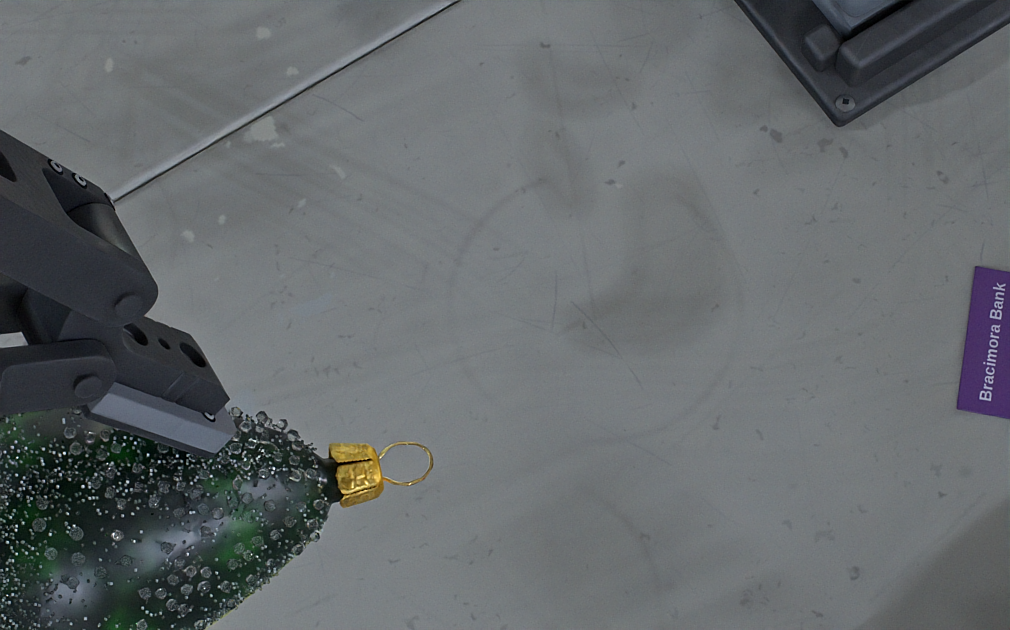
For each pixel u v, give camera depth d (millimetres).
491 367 814
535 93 855
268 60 861
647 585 783
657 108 852
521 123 850
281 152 846
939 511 792
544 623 778
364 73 858
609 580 784
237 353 816
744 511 793
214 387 443
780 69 858
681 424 805
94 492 443
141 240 833
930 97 853
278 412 808
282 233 834
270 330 820
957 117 850
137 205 839
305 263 829
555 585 783
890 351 815
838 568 785
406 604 781
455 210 837
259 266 829
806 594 781
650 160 844
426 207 837
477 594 782
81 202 413
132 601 446
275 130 850
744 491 796
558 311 822
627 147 846
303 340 818
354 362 815
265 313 822
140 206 838
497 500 795
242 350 817
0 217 377
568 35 864
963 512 792
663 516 792
